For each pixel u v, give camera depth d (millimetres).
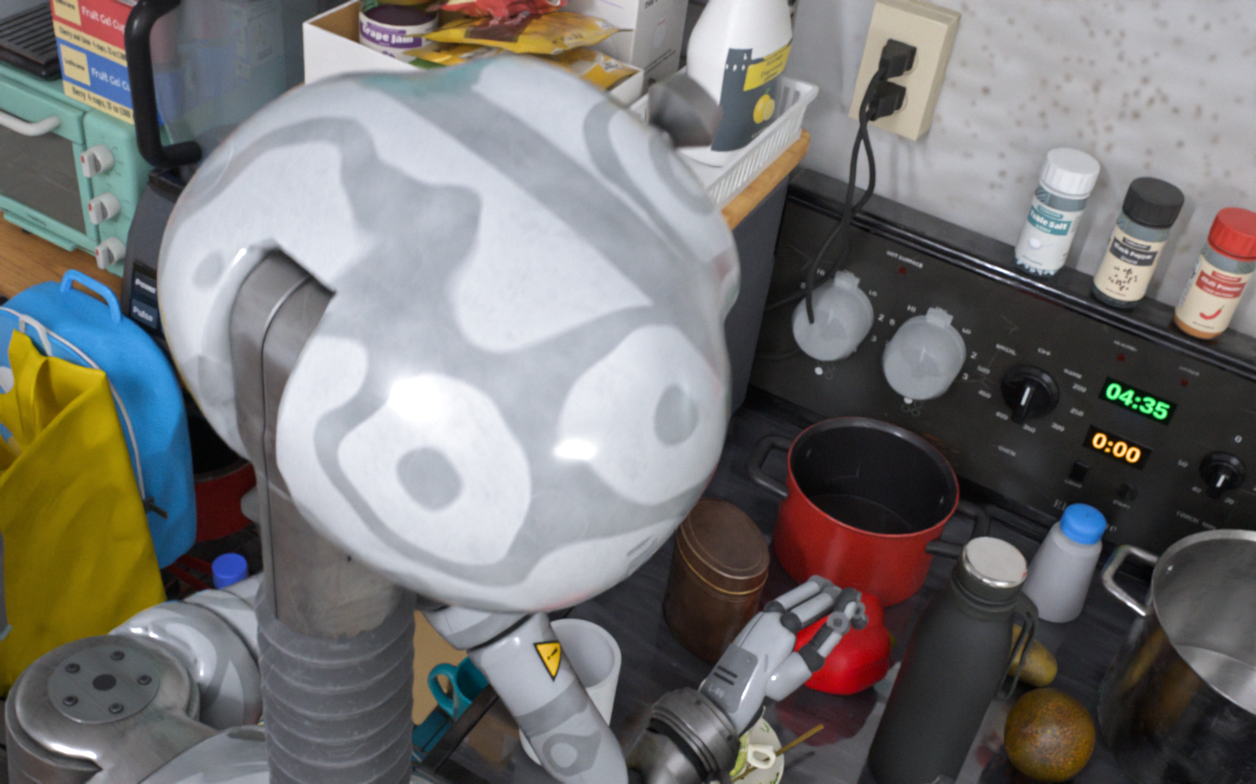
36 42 1393
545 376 293
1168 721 1086
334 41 1124
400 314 296
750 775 1092
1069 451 1309
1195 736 1068
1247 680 1242
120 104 1331
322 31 1126
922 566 1248
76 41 1315
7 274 1471
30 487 1174
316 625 365
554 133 325
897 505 1348
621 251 308
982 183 1297
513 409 291
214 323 321
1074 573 1239
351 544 317
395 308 296
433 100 330
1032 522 1374
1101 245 1270
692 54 1110
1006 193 1290
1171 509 1287
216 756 568
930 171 1317
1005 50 1221
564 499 296
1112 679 1169
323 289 311
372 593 367
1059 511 1350
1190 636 1257
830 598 911
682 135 377
